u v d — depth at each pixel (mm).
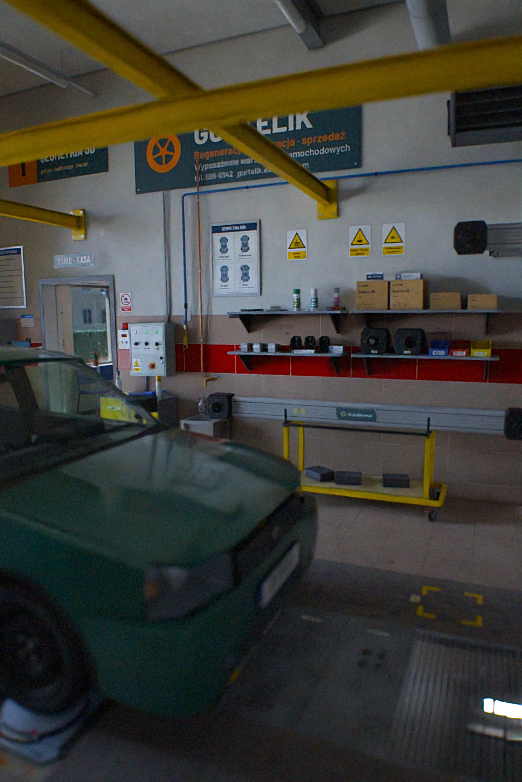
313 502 3101
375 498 4374
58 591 1960
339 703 2231
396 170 4487
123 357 5927
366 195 4670
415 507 4531
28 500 2193
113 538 1992
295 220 4952
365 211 4693
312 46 4613
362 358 4630
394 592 3142
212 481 2606
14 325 6465
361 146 4625
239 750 1983
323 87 2121
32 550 2001
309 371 5104
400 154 4509
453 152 4345
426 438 4165
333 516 4360
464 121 3919
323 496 4845
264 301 5186
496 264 4343
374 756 1943
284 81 2178
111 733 2067
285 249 5029
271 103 2213
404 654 2554
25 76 5617
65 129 2638
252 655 2570
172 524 2149
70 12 1785
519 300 4313
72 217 5818
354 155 4647
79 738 2042
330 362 5011
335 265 4866
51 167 5957
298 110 2178
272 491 2657
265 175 4989
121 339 5830
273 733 2068
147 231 5586
